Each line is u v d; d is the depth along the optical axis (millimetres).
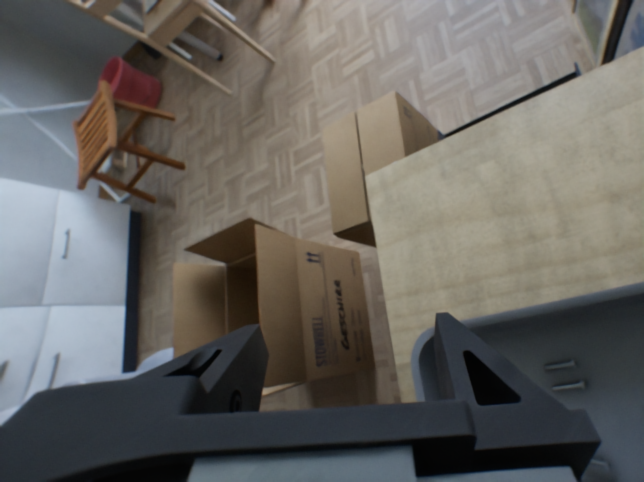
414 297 444
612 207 350
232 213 1877
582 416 97
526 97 989
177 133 2341
